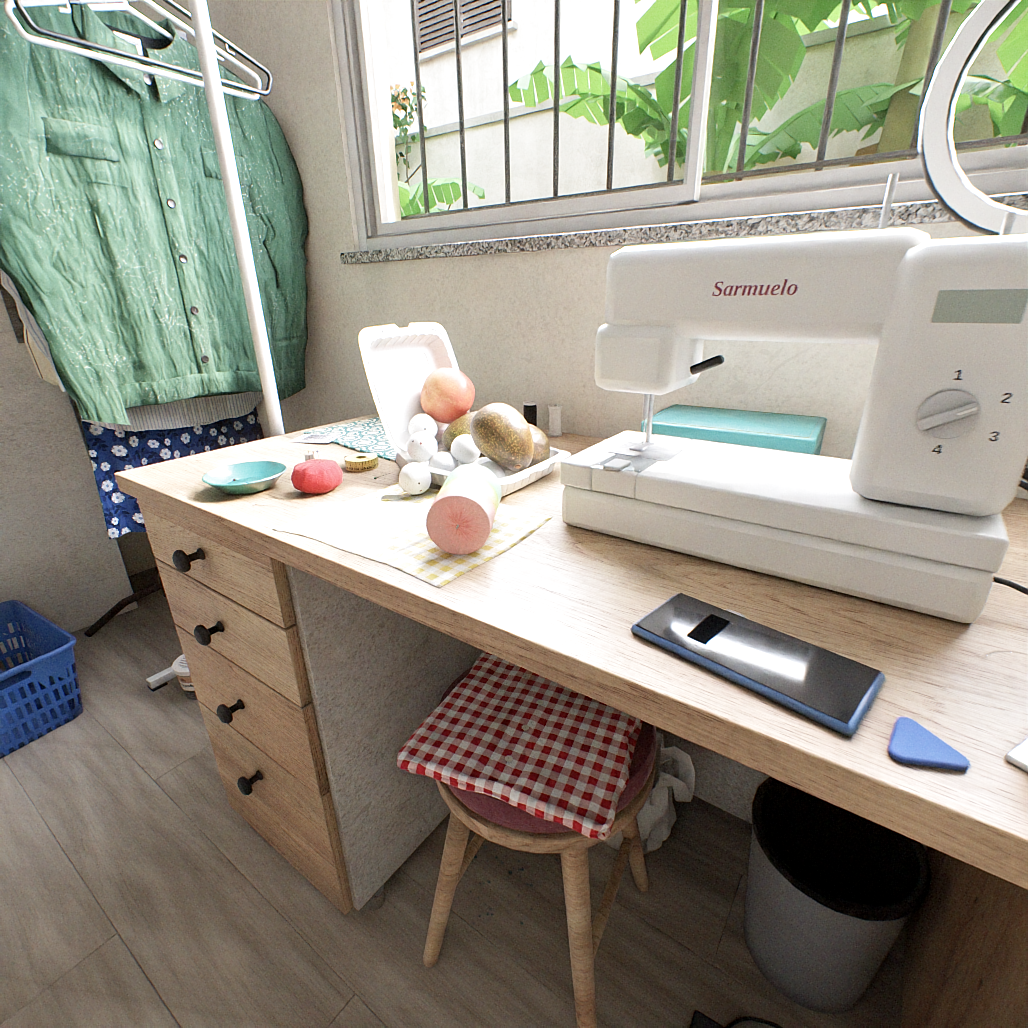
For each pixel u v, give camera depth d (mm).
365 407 1382
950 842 284
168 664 1627
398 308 1208
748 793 1056
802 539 477
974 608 419
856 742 321
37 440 1600
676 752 1000
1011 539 572
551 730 711
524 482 739
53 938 932
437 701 994
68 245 947
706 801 1123
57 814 1157
